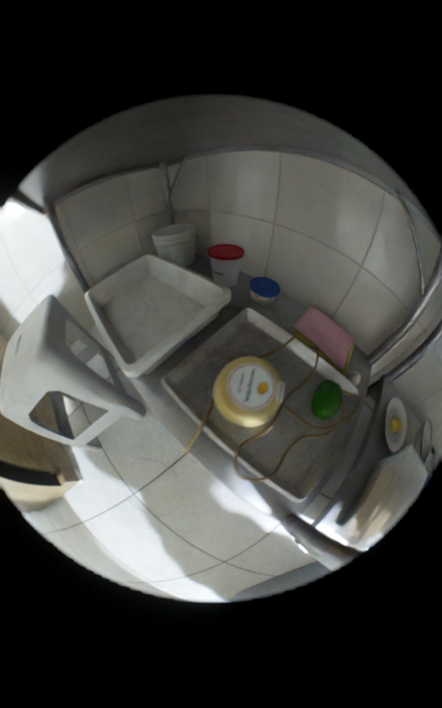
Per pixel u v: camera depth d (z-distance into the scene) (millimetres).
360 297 351
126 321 493
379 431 245
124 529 238
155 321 484
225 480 253
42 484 121
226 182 386
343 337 401
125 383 586
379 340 355
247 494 231
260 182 318
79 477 322
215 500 353
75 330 412
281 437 281
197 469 417
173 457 439
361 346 438
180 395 325
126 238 621
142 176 402
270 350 396
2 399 90
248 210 441
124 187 396
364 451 230
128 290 594
